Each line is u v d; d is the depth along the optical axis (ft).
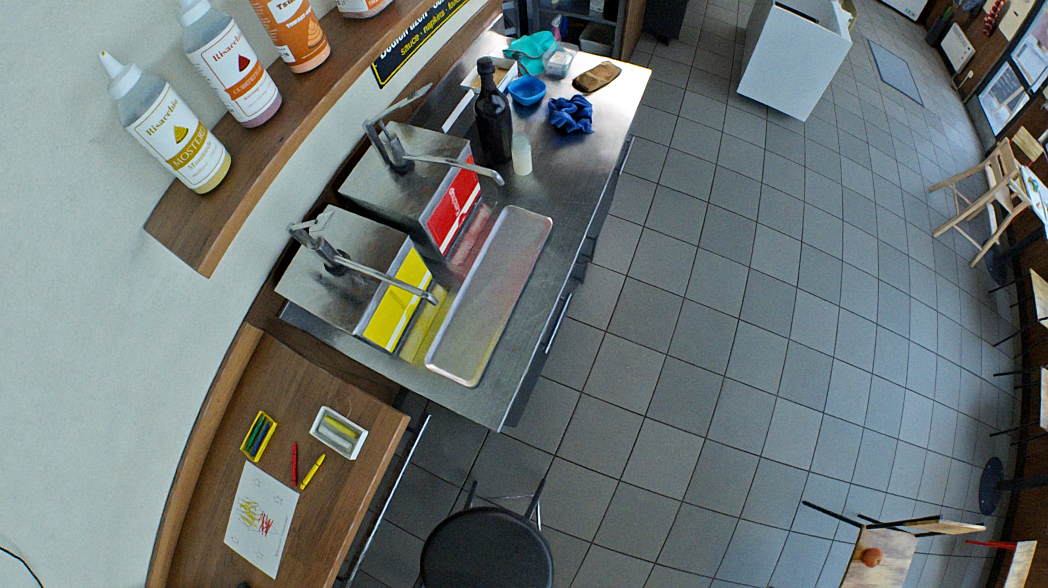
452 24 3.227
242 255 2.137
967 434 4.273
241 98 1.360
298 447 2.135
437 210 2.606
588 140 3.451
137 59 1.036
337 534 1.916
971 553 3.150
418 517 4.890
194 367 1.957
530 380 4.314
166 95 1.006
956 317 5.250
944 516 3.752
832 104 7.602
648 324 5.815
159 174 1.403
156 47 1.098
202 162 1.282
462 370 2.710
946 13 7.647
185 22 0.970
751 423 5.092
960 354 4.939
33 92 0.608
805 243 6.167
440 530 2.693
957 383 4.730
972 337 5.016
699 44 8.478
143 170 1.305
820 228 6.267
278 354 2.385
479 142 3.407
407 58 2.868
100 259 1.197
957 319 5.230
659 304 5.926
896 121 7.418
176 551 1.786
